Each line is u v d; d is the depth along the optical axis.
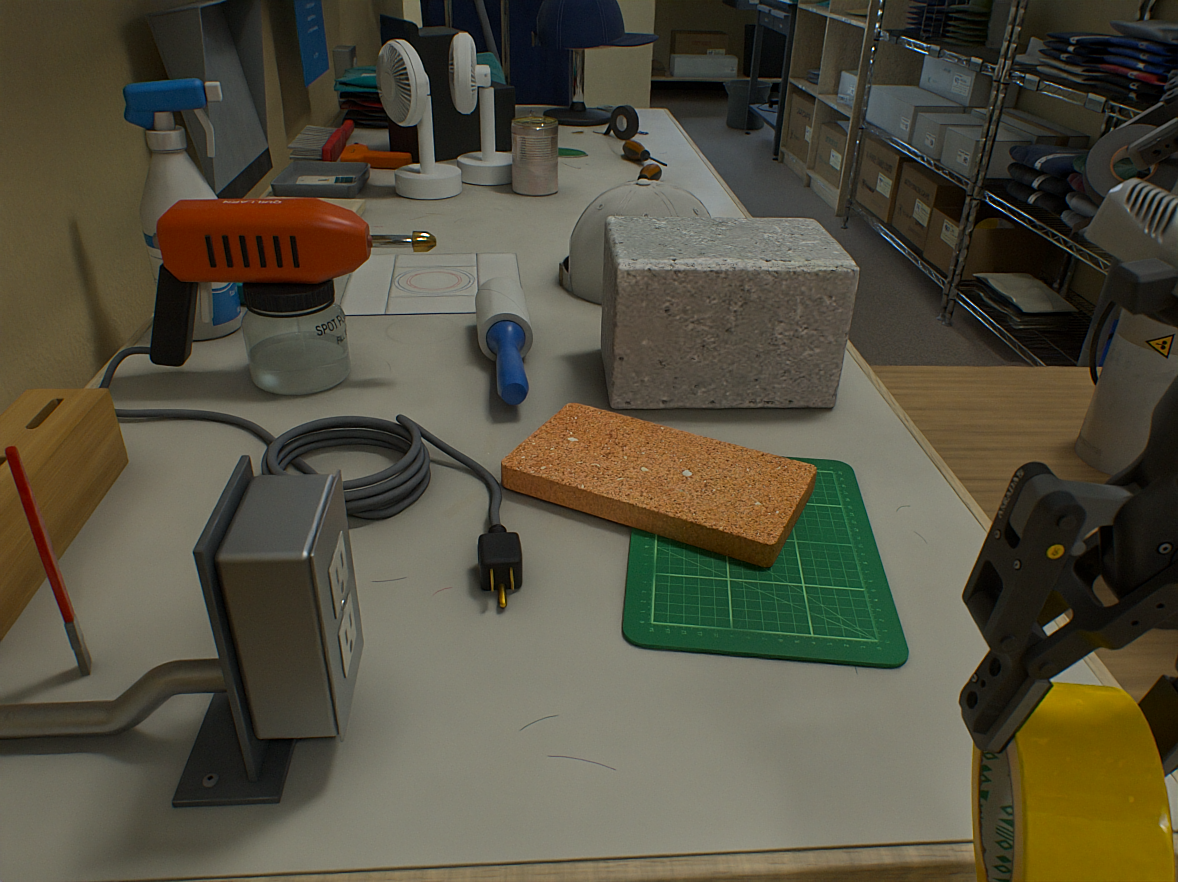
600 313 1.022
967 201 3.216
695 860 0.429
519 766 0.473
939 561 0.637
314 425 0.724
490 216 1.341
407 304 1.025
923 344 3.242
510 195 1.445
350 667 0.471
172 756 0.473
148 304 1.054
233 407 0.806
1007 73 2.945
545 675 0.531
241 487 0.435
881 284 3.777
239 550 0.394
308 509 0.423
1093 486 0.278
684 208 1.026
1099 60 2.678
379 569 0.612
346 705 0.459
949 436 1.007
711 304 0.771
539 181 1.431
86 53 0.911
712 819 0.449
